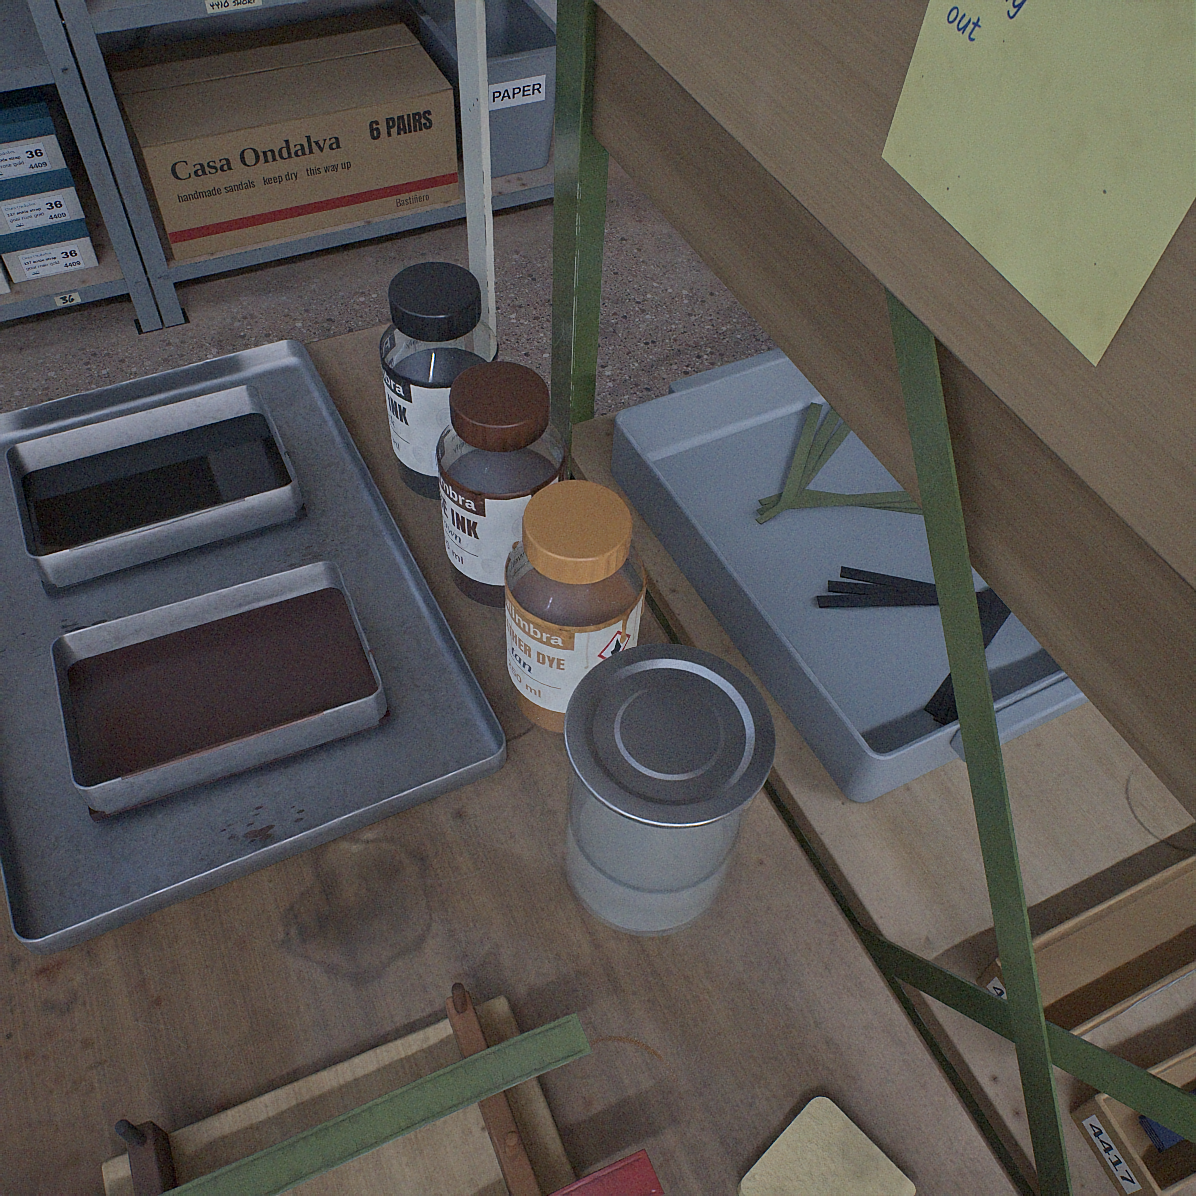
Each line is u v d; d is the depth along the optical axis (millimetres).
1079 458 228
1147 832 672
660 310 2132
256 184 1925
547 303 2130
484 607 581
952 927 629
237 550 595
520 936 472
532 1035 411
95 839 489
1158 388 204
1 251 1853
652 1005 456
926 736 638
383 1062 426
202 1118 422
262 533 604
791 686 686
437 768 518
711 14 299
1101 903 606
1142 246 197
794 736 704
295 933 468
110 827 492
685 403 824
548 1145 411
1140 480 215
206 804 501
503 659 561
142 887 476
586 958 467
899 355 427
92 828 492
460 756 523
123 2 1629
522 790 515
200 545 589
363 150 1966
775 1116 432
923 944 622
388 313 2090
